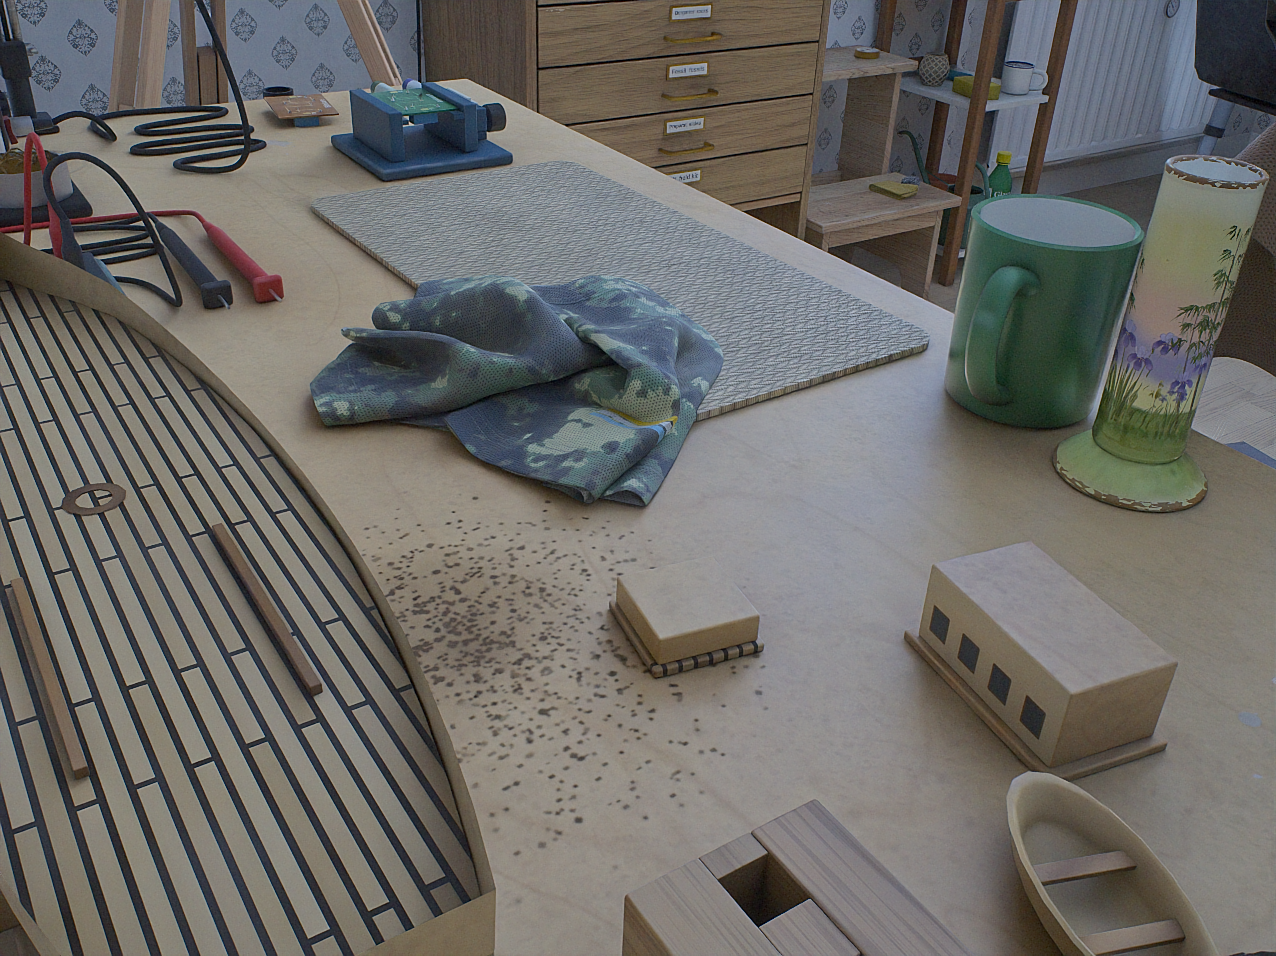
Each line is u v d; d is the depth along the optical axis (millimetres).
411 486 518
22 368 419
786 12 2138
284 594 313
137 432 383
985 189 2709
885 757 387
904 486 535
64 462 366
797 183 2339
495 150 934
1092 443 544
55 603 306
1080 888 340
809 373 620
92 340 441
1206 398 2345
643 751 385
